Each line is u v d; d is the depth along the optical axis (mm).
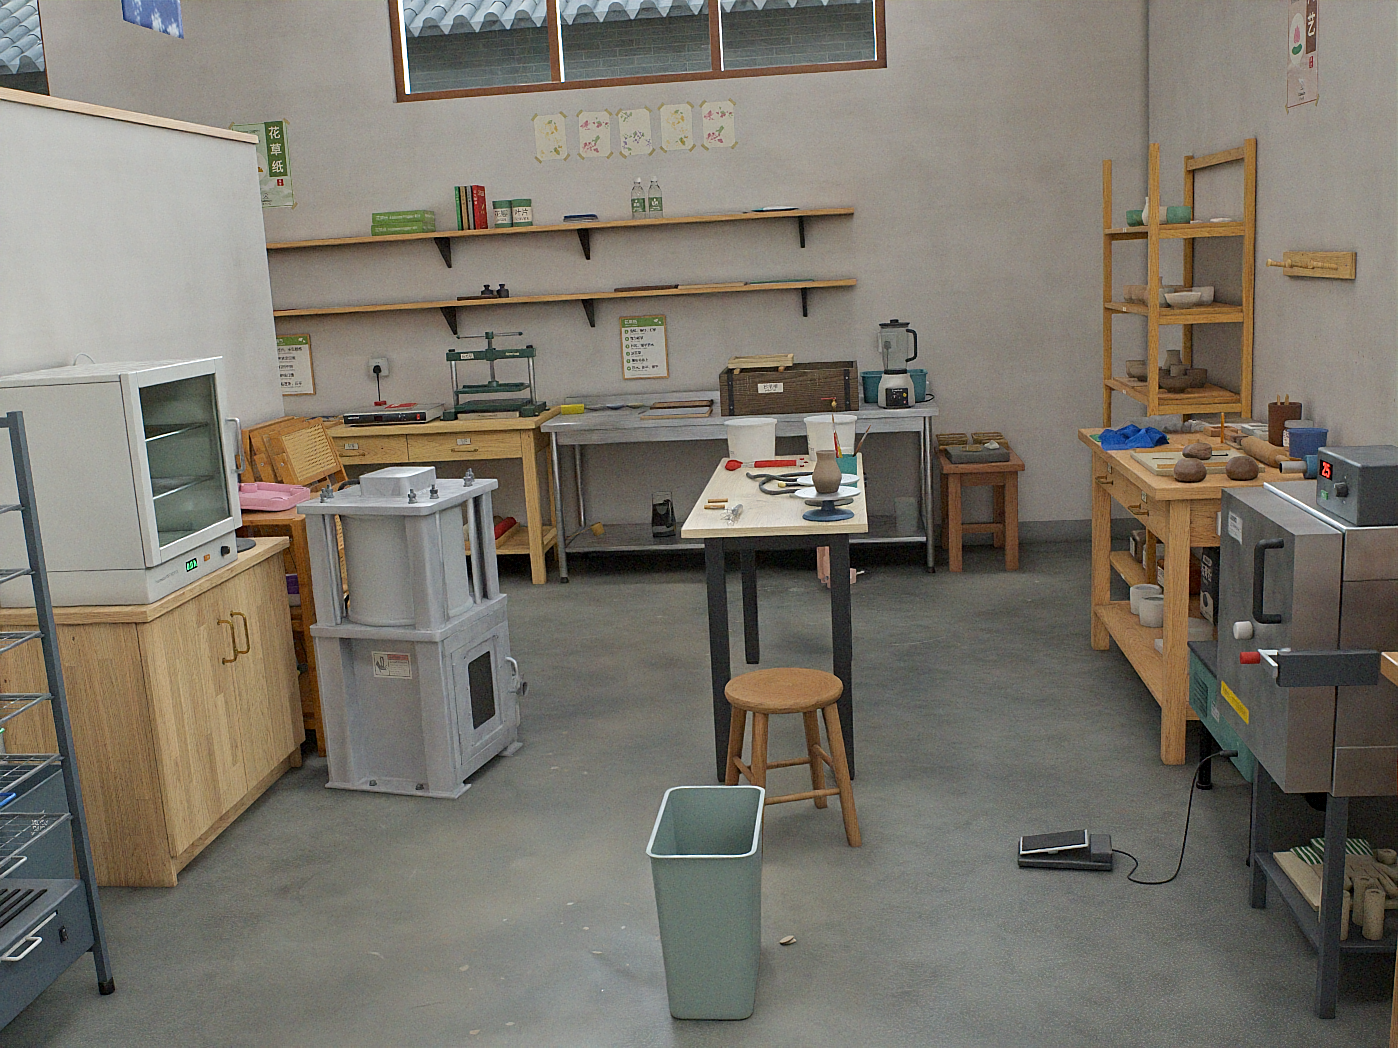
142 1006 2798
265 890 3319
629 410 6593
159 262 4184
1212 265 5248
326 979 2878
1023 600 5641
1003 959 2813
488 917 3125
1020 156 6340
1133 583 5258
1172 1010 2584
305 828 3688
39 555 2664
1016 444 6618
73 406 3169
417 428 6270
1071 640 5039
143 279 4084
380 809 3796
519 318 6744
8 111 3418
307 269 6803
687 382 6723
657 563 6712
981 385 6578
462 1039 2626
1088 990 2674
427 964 2923
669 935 2608
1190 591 5030
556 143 6548
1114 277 6408
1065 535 6685
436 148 6613
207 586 3513
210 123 6701
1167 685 3750
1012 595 5730
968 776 3803
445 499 3770
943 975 2765
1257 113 4590
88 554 3243
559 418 6415
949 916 3010
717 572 3734
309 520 3819
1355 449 2464
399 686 3911
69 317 3681
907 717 4312
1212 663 3393
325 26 6546
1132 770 3775
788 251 6542
